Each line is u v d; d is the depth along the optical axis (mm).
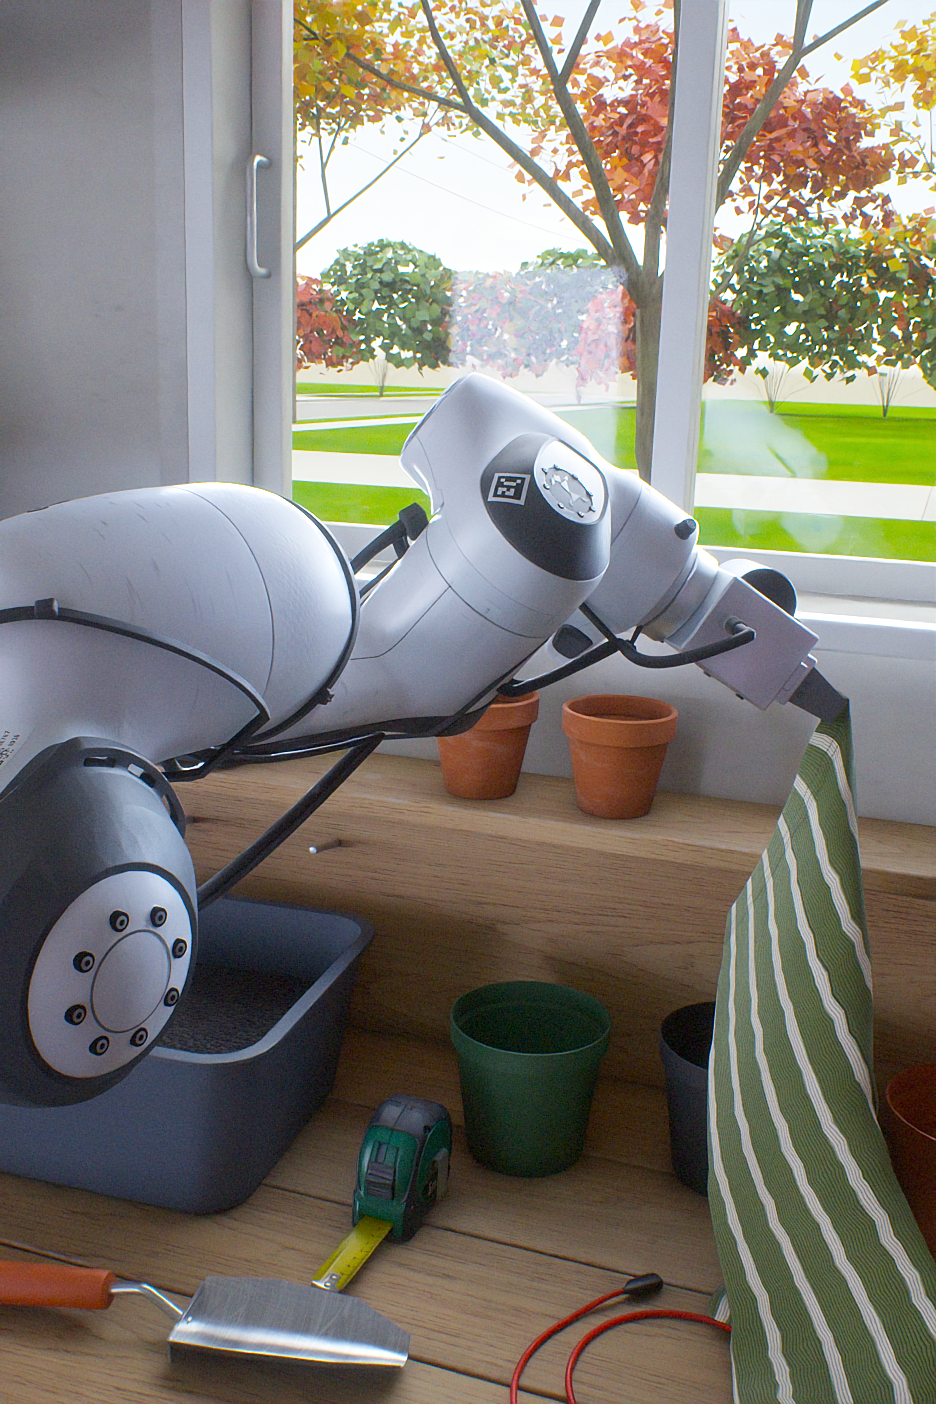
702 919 1214
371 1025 1353
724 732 1194
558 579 734
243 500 562
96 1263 996
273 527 559
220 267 1273
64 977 415
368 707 743
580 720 1115
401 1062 1296
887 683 1139
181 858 463
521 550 725
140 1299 959
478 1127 1122
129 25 1239
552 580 734
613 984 1256
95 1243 1018
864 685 1146
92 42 1255
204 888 725
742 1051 953
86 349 1325
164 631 500
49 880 416
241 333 1323
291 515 577
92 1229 1034
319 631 565
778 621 835
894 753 1149
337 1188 1096
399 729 793
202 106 1233
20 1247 1014
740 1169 941
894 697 1139
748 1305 925
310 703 594
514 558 727
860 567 1221
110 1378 885
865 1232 879
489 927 1287
